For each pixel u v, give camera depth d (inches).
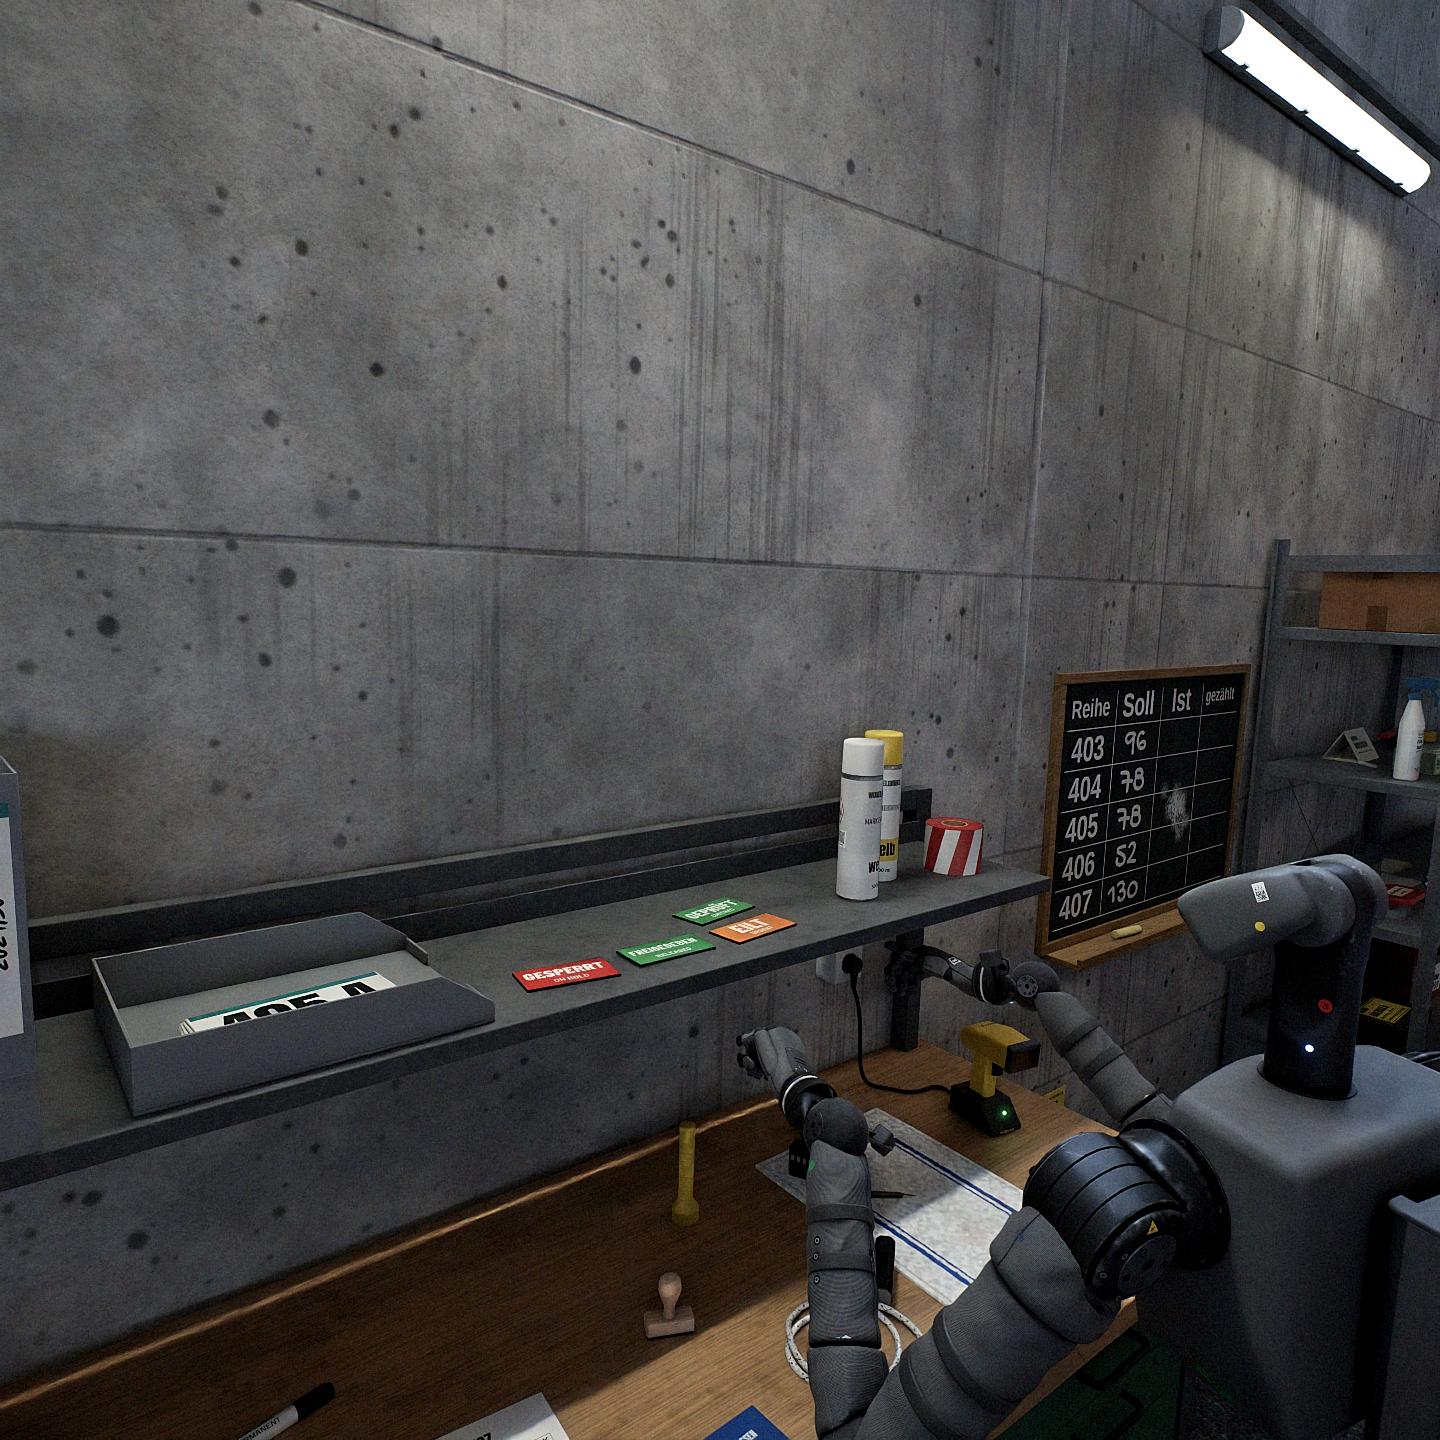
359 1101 54.11
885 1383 35.41
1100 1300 32.90
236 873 48.75
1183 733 105.45
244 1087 36.93
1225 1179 33.13
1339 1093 35.20
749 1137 66.41
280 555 48.22
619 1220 57.35
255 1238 51.51
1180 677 103.58
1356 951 34.47
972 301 77.06
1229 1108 34.19
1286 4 98.75
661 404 60.64
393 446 50.94
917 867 69.23
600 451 58.42
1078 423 87.68
